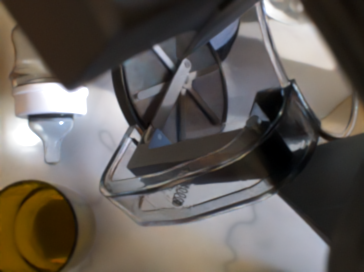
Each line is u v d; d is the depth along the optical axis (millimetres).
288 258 360
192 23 53
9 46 411
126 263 361
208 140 144
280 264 359
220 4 54
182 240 365
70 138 388
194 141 150
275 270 358
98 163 382
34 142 388
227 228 367
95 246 365
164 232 367
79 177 380
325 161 127
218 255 362
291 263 359
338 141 134
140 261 362
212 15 61
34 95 330
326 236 96
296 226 366
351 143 127
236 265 360
